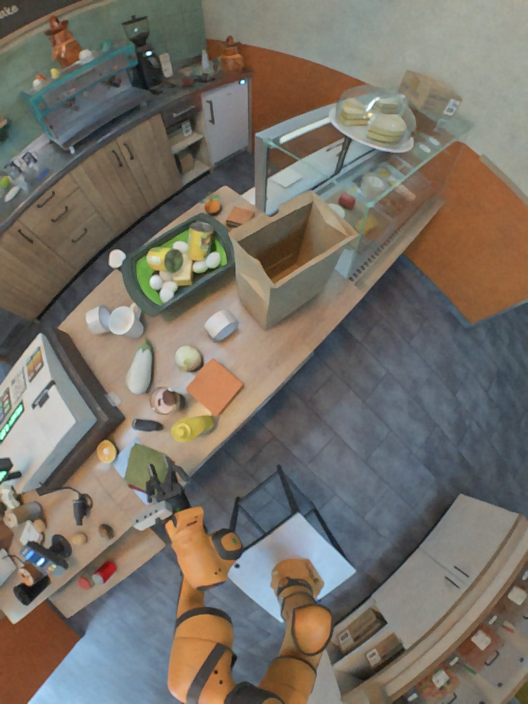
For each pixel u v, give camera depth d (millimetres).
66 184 1129
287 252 722
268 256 671
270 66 1167
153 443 708
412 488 1516
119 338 775
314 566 732
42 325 1736
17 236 1088
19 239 1114
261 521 1474
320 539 757
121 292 810
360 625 1109
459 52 457
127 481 663
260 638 1239
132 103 1030
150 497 553
